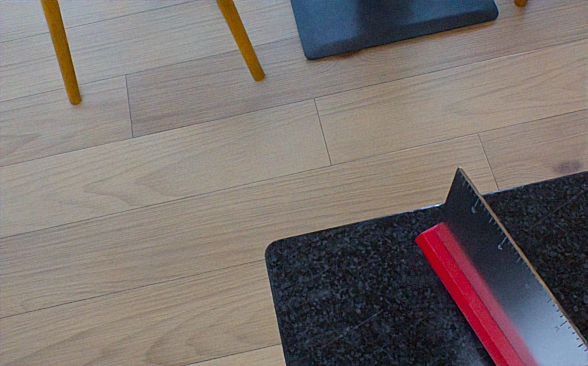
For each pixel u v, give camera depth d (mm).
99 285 1290
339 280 486
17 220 1362
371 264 489
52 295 1289
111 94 1471
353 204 1318
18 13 1588
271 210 1326
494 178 1317
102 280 1293
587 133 1341
